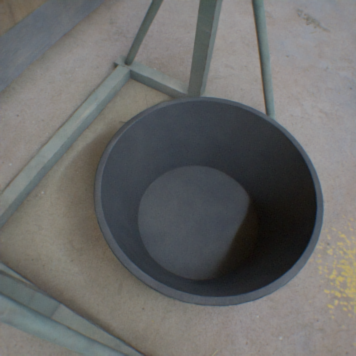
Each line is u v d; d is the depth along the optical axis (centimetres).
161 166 80.1
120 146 65.5
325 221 79.6
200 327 66.3
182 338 65.1
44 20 96.8
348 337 66.4
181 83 94.4
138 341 64.4
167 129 73.5
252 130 72.0
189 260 72.0
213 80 101.2
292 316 68.2
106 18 113.8
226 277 68.2
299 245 57.8
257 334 66.1
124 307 67.4
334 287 71.6
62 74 99.1
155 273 57.4
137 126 67.7
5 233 73.6
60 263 71.1
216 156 80.9
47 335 33.6
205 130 76.0
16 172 81.6
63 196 79.1
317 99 99.8
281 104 97.8
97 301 67.7
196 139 77.9
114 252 53.0
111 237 54.2
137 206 76.5
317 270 73.4
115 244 53.7
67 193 79.5
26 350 62.1
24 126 88.7
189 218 77.3
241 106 70.1
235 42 110.8
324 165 87.8
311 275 72.8
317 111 97.3
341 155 89.8
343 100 100.4
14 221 75.2
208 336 65.5
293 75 104.4
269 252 65.8
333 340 66.0
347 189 84.4
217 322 67.0
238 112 71.0
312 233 56.7
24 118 90.1
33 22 93.1
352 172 87.2
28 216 76.0
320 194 60.5
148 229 74.9
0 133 87.2
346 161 88.9
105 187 60.8
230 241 74.7
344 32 118.5
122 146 66.1
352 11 125.9
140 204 77.7
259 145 72.8
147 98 96.1
